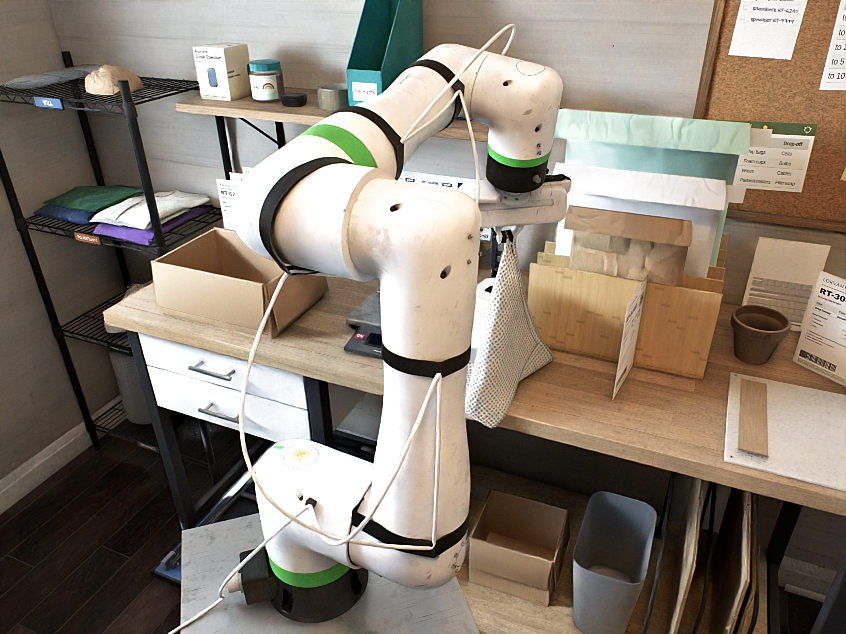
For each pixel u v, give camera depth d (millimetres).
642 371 1386
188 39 1941
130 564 2072
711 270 1367
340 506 836
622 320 1365
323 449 917
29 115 2105
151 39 1995
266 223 696
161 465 2465
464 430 770
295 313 1555
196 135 2096
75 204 2042
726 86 1423
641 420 1245
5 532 2194
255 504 2085
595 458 2045
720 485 1906
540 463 2146
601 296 1359
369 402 2338
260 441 2345
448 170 1795
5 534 2186
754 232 1548
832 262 1509
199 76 1724
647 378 1364
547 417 1257
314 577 926
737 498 1637
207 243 1732
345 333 1539
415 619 960
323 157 723
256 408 1626
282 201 692
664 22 1424
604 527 1772
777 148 1438
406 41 1547
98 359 2542
